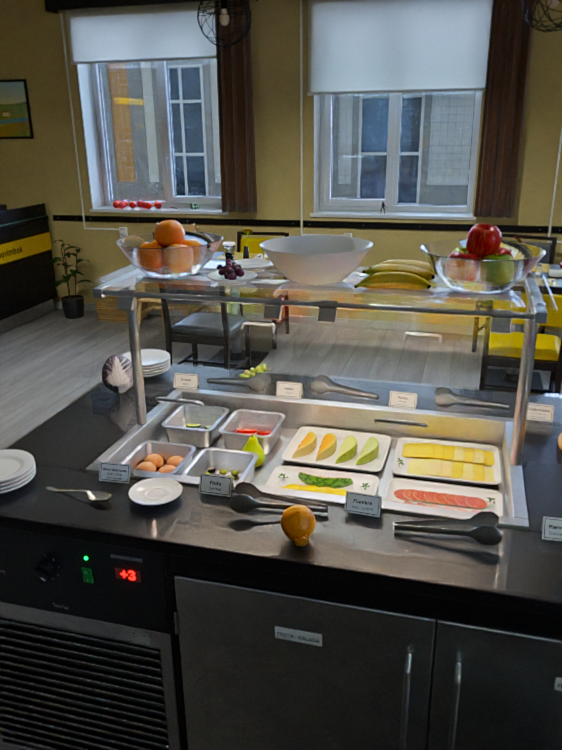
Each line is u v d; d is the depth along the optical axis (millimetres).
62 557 1520
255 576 1390
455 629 1297
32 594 1585
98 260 6464
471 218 5422
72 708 1675
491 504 1658
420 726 1400
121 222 6267
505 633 1271
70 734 1814
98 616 1552
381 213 5681
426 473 1792
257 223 5911
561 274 4335
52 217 6440
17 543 1542
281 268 1576
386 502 1510
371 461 1876
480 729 1361
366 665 1384
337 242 1726
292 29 5320
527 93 5038
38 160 6279
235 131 5592
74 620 1577
